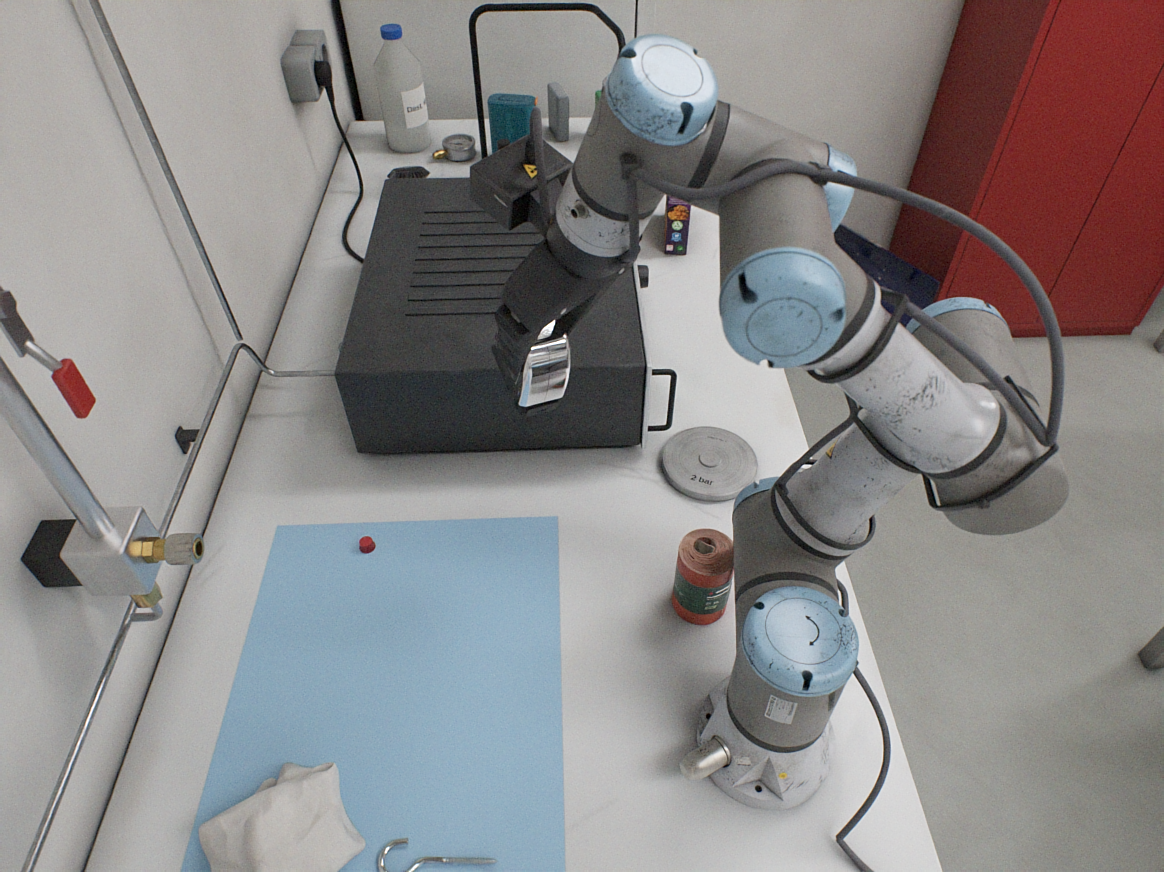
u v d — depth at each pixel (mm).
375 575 920
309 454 1049
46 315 686
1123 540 2079
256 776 763
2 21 642
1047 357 2578
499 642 862
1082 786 1648
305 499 997
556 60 1691
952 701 1774
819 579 691
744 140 477
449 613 886
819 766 727
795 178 453
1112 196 2276
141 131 853
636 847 722
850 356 443
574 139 1658
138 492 825
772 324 409
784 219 422
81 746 660
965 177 2310
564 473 1028
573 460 1044
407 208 1183
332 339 1211
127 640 796
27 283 663
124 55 824
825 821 738
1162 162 2208
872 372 453
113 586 666
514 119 1516
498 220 610
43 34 694
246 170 1139
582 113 1774
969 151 2284
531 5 1330
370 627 873
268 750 780
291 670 838
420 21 1624
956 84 2346
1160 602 1951
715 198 493
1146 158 2197
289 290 1305
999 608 1938
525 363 720
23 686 643
